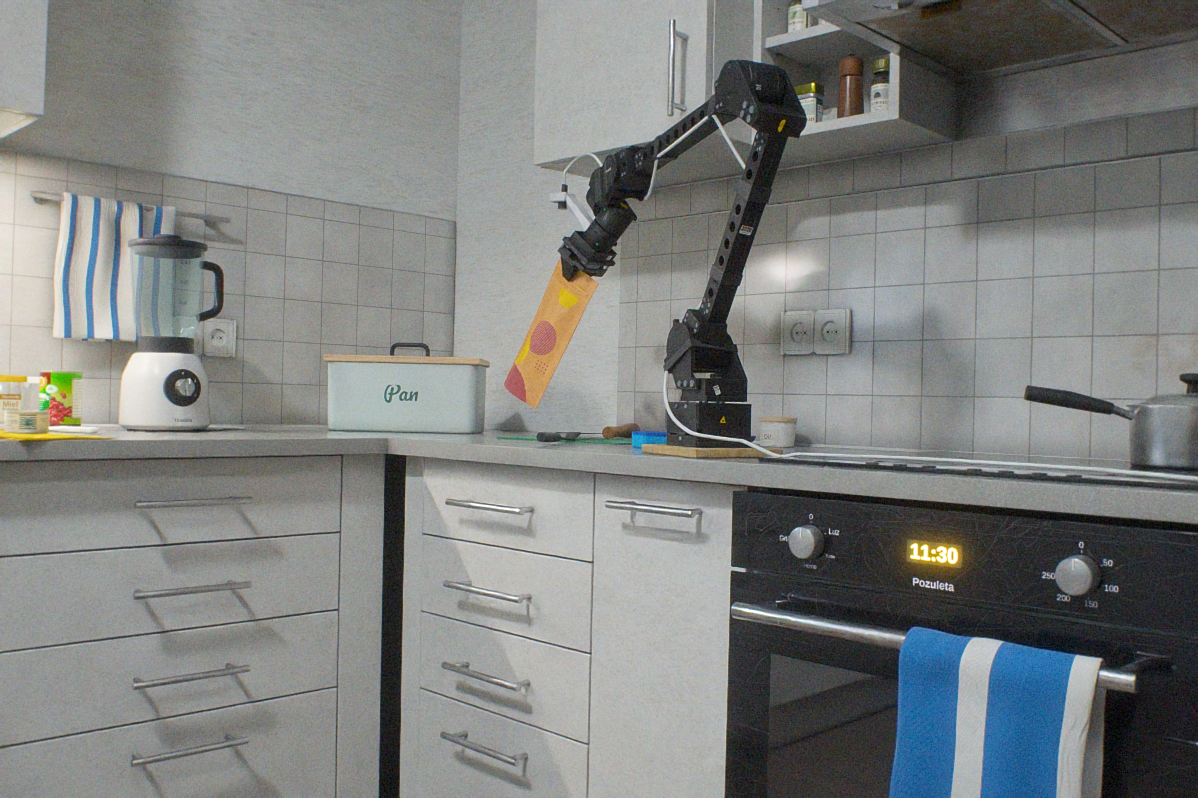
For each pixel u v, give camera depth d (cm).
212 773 184.9
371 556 207.1
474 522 192.5
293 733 195.8
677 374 167.0
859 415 203.8
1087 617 113.9
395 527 280.5
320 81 262.7
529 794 181.2
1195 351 162.8
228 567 186.6
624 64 203.3
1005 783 111.6
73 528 168.2
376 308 274.5
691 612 157.2
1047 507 117.1
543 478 180.0
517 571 184.2
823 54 200.5
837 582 135.6
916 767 119.5
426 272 285.1
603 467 164.6
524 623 182.7
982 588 122.2
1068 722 108.0
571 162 201.4
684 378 165.0
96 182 225.1
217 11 243.7
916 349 195.7
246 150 249.5
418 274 283.4
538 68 220.3
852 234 205.5
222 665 186.1
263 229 252.2
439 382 236.7
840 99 191.8
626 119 202.7
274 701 193.1
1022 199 182.2
